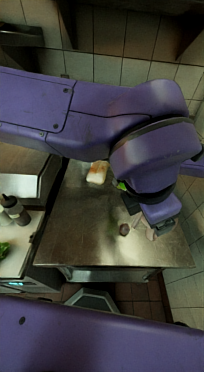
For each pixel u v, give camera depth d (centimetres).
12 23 59.4
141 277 110.3
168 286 112.1
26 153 74.9
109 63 70.5
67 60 69.6
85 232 65.5
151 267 58.5
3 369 11.8
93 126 10.5
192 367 12.8
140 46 66.0
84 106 10.7
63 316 14.5
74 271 109.3
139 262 58.2
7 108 10.9
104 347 13.2
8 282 66.1
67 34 57.2
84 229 66.5
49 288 88.2
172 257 60.8
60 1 46.6
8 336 13.2
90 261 56.9
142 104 9.0
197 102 84.1
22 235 60.7
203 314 74.1
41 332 13.5
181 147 8.7
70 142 10.6
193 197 87.2
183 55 68.4
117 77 74.8
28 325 13.8
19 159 70.7
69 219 69.5
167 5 45.5
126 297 119.9
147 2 44.9
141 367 12.5
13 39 43.9
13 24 59.5
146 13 58.1
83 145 10.5
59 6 45.9
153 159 8.9
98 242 62.7
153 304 118.1
